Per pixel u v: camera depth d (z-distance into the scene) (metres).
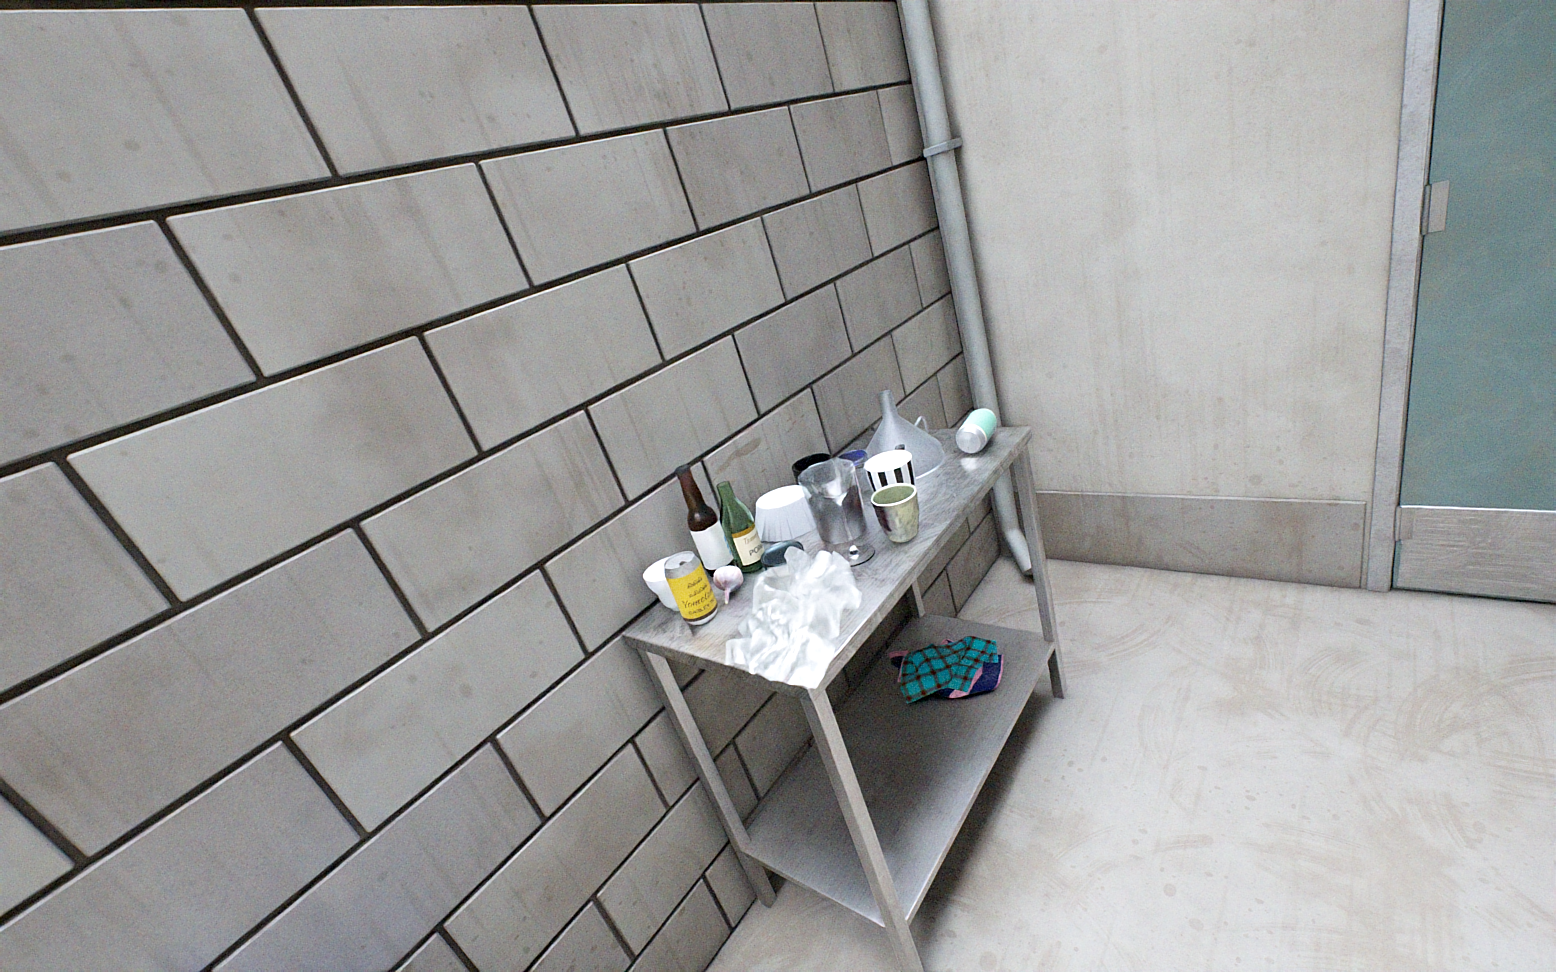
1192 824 1.430
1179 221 1.699
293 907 0.875
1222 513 1.988
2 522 0.671
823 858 1.388
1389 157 1.425
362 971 0.941
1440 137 1.368
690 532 1.361
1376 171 1.447
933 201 2.054
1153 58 1.571
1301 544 1.902
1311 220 1.549
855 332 1.760
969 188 1.959
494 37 1.015
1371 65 1.375
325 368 0.873
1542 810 1.262
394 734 0.957
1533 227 1.355
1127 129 1.668
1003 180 1.894
